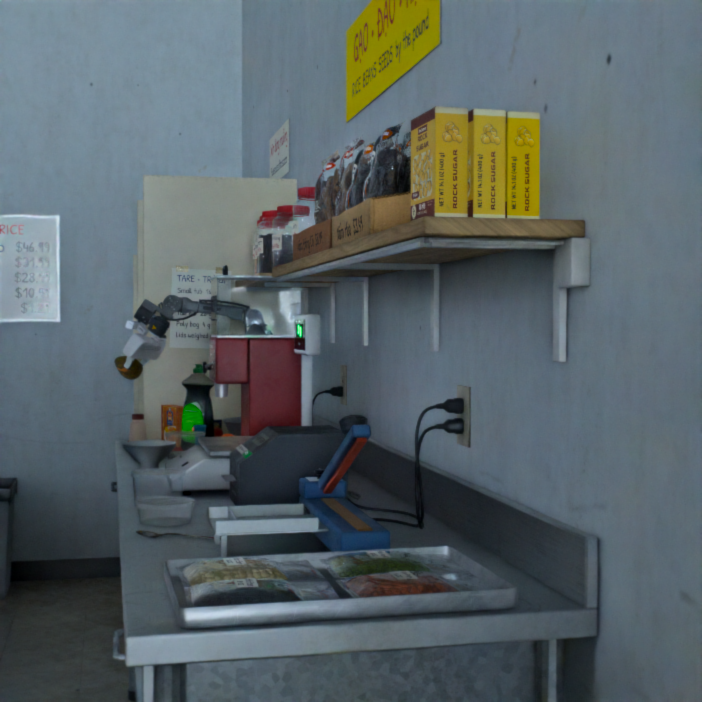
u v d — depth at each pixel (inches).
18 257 210.67
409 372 97.77
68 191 212.76
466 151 61.24
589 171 60.97
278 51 172.14
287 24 163.41
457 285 84.21
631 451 56.20
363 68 113.83
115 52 214.10
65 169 212.55
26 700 144.85
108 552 215.98
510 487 73.23
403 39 98.36
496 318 75.76
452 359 85.51
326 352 135.05
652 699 54.05
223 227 152.81
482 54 78.31
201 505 93.66
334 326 129.05
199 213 152.04
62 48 211.90
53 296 212.26
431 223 59.16
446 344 87.02
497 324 75.57
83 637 174.25
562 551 62.50
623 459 57.08
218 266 152.78
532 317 69.31
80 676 154.89
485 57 77.70
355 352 119.16
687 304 50.68
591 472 60.89
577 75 62.46
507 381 73.71
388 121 104.71
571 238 60.62
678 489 51.55
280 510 78.48
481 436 78.91
